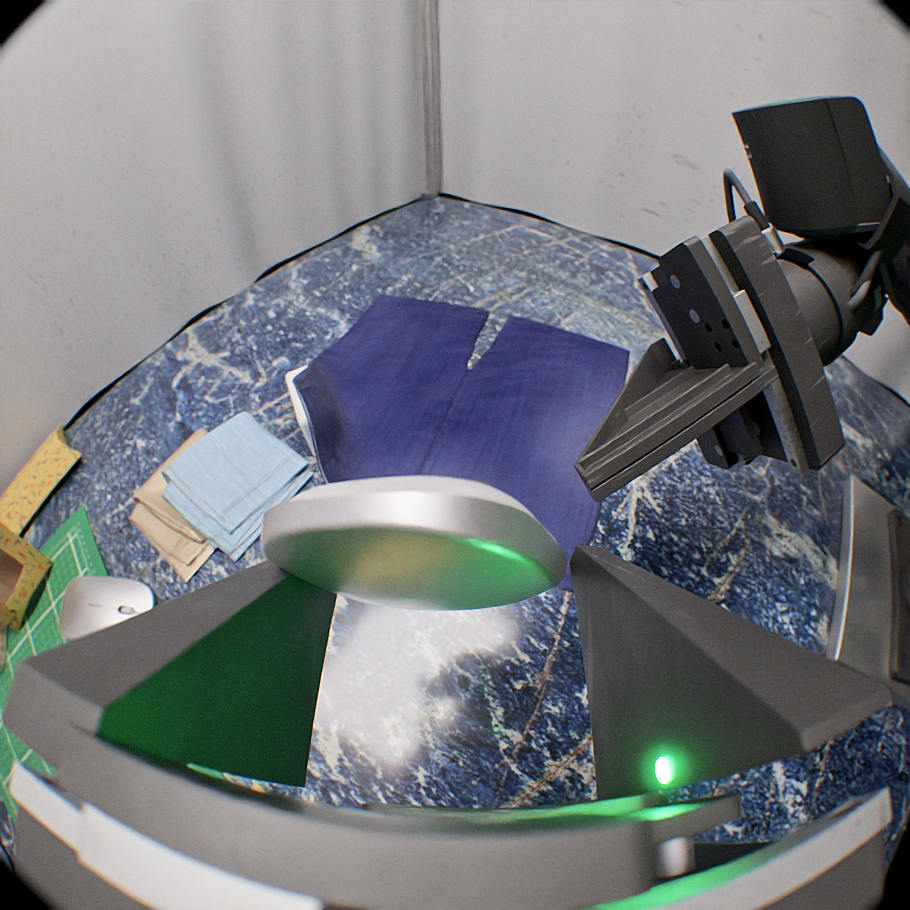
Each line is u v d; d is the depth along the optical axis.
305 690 0.084
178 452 0.328
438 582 0.070
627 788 0.060
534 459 0.339
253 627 0.063
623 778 0.063
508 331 0.445
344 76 0.448
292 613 0.081
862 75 0.169
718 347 0.133
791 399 0.121
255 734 0.057
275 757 0.063
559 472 0.331
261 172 0.459
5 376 0.269
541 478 0.327
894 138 0.201
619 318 0.473
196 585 0.268
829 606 0.245
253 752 0.055
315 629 0.095
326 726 0.215
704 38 0.291
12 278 0.234
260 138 0.420
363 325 0.454
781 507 0.308
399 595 0.077
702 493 0.320
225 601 0.062
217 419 0.372
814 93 0.245
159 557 0.279
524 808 0.061
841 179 0.091
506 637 0.254
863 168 0.081
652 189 0.526
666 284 0.145
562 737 0.212
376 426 0.361
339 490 0.068
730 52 0.285
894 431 0.370
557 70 0.451
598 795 0.073
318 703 0.224
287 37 0.329
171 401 0.391
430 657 0.246
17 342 0.272
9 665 0.185
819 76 0.220
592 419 0.366
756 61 0.269
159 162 0.323
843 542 0.274
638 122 0.452
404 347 0.428
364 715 0.221
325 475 0.293
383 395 0.384
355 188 0.615
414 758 0.205
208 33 0.246
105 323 0.372
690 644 0.052
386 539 0.062
